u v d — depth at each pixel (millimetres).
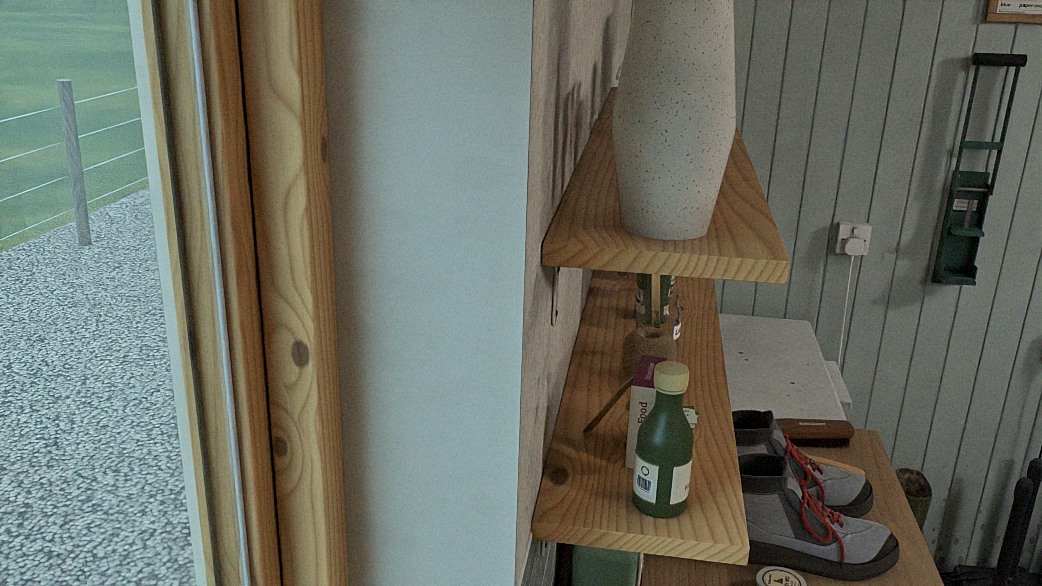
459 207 719
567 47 912
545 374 961
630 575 1297
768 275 799
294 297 714
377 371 784
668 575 1478
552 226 874
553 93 824
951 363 2690
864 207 2576
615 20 1750
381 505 832
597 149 1221
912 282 2627
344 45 690
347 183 728
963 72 2412
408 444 804
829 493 1626
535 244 783
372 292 758
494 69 677
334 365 774
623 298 1538
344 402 800
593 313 1470
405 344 770
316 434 755
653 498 933
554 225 878
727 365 2359
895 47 2419
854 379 2758
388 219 733
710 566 1503
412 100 696
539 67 715
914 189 2536
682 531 921
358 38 686
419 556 845
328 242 735
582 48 1083
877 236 2598
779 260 794
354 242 745
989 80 2408
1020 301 2594
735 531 923
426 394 783
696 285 1607
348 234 743
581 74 1098
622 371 1269
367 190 727
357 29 684
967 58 2398
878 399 2767
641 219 843
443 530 830
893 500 1699
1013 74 2393
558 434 1100
